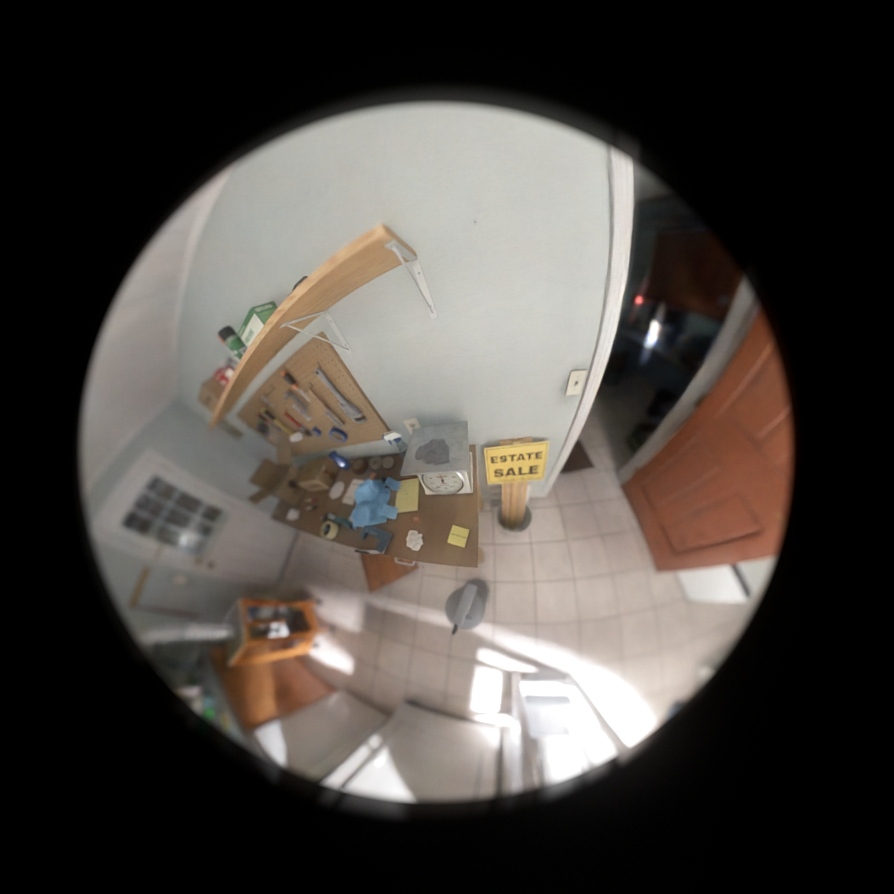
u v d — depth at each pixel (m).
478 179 0.128
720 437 0.266
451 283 0.342
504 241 0.236
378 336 0.485
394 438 0.780
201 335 0.377
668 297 0.642
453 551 0.574
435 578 1.186
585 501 1.148
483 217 0.198
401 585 1.213
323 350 0.504
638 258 0.651
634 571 0.673
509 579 1.016
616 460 1.222
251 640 0.452
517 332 0.425
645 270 0.704
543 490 1.218
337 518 0.800
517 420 0.717
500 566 1.100
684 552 0.416
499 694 0.503
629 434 1.218
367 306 0.403
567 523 1.109
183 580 0.547
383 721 0.415
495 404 0.666
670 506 0.564
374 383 0.645
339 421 0.782
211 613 0.645
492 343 0.469
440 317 0.424
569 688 0.354
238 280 0.258
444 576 1.178
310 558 1.627
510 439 0.816
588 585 0.775
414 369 0.581
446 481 0.668
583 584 0.794
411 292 0.369
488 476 0.960
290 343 0.491
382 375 0.612
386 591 1.204
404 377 0.613
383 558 1.365
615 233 0.131
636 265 0.717
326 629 0.964
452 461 0.555
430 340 0.487
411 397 0.690
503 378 0.565
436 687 0.617
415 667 0.742
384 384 0.646
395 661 0.791
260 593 1.213
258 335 0.260
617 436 1.355
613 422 1.471
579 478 1.288
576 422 0.646
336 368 0.568
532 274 0.286
